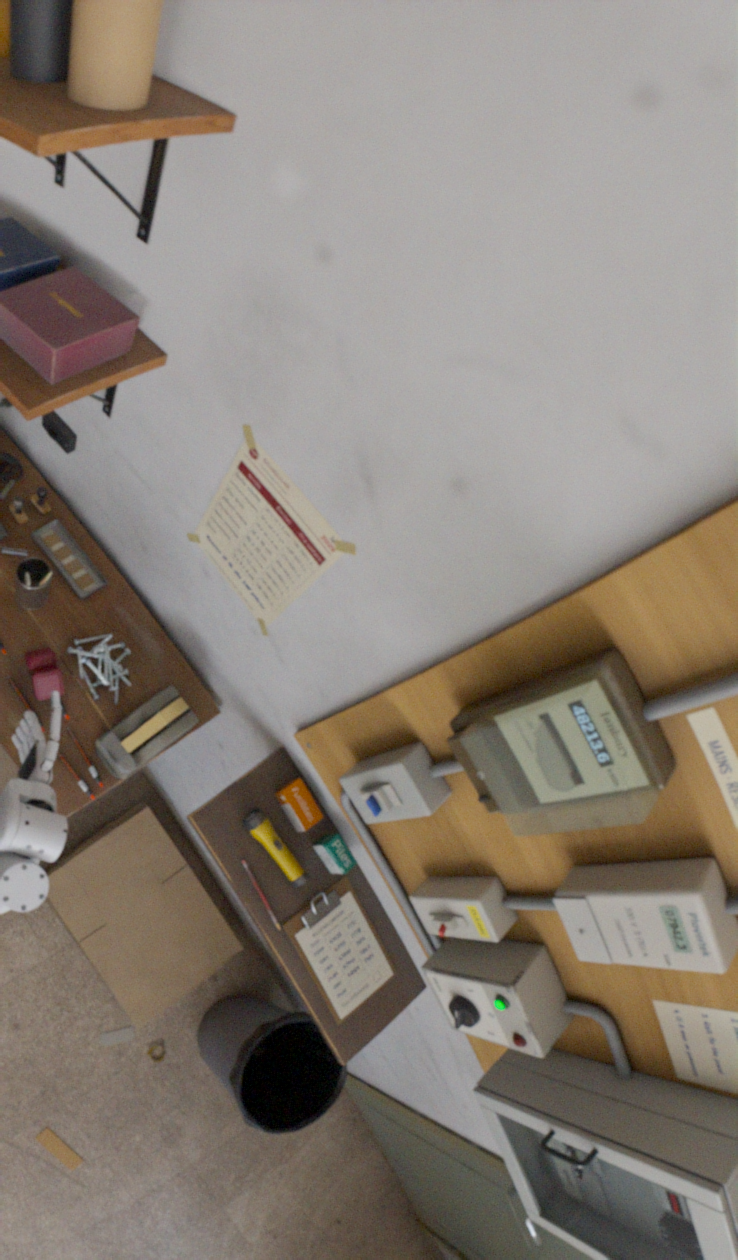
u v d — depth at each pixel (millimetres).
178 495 910
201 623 1090
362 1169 1618
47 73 358
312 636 800
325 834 1002
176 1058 1761
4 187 730
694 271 156
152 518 1029
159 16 265
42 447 1259
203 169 443
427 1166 1265
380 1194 1583
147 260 615
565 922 459
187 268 571
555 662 417
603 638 354
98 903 1818
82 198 620
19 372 697
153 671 1194
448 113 220
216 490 812
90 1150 1683
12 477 1311
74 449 1125
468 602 506
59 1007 1811
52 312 646
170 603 1160
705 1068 327
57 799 1132
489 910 602
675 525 257
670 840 343
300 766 1025
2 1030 1793
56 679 1129
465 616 519
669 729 317
